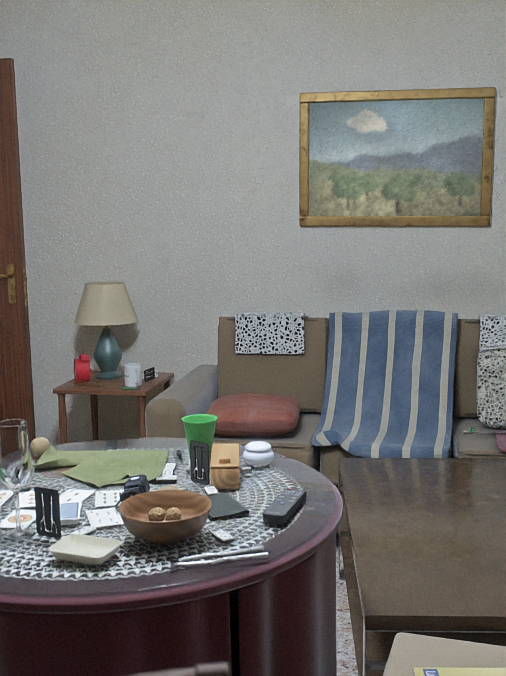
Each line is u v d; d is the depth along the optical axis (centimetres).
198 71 395.0
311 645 157.3
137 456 206.1
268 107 391.5
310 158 389.9
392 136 381.5
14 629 135.0
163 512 155.5
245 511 168.1
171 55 396.2
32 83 411.1
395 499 263.4
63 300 425.9
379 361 358.7
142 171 407.6
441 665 163.6
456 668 161.5
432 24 372.3
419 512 252.0
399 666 163.5
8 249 403.3
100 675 136.6
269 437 340.3
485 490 270.4
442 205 382.1
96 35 401.5
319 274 399.2
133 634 136.7
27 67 410.4
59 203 418.2
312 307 402.3
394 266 392.0
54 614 135.5
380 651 227.9
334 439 325.0
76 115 409.5
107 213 414.3
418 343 359.9
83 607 132.4
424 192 382.7
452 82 374.5
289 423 334.5
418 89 375.3
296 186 394.8
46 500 155.8
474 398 361.3
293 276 401.7
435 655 167.3
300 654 155.6
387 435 338.3
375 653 226.9
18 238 401.0
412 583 204.9
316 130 387.4
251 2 385.5
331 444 324.1
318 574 162.3
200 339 415.4
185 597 135.9
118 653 136.0
